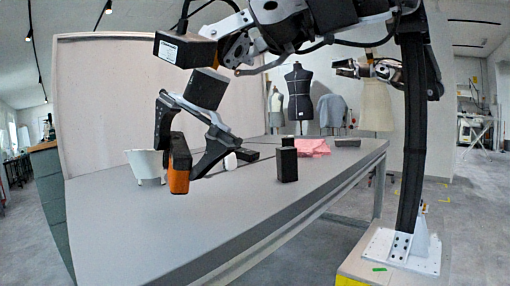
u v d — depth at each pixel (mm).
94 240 293
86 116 791
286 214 396
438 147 2247
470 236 1153
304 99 2968
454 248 1098
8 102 4039
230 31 247
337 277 563
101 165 874
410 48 428
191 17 3005
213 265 282
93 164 841
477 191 1827
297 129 3632
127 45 865
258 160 788
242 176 604
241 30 283
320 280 1125
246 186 519
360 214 1825
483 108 3838
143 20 2734
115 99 881
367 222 1258
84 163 810
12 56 1935
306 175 568
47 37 2055
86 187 603
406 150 504
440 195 1929
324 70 3058
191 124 1206
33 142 6191
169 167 350
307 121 3473
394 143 2649
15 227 1688
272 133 3926
